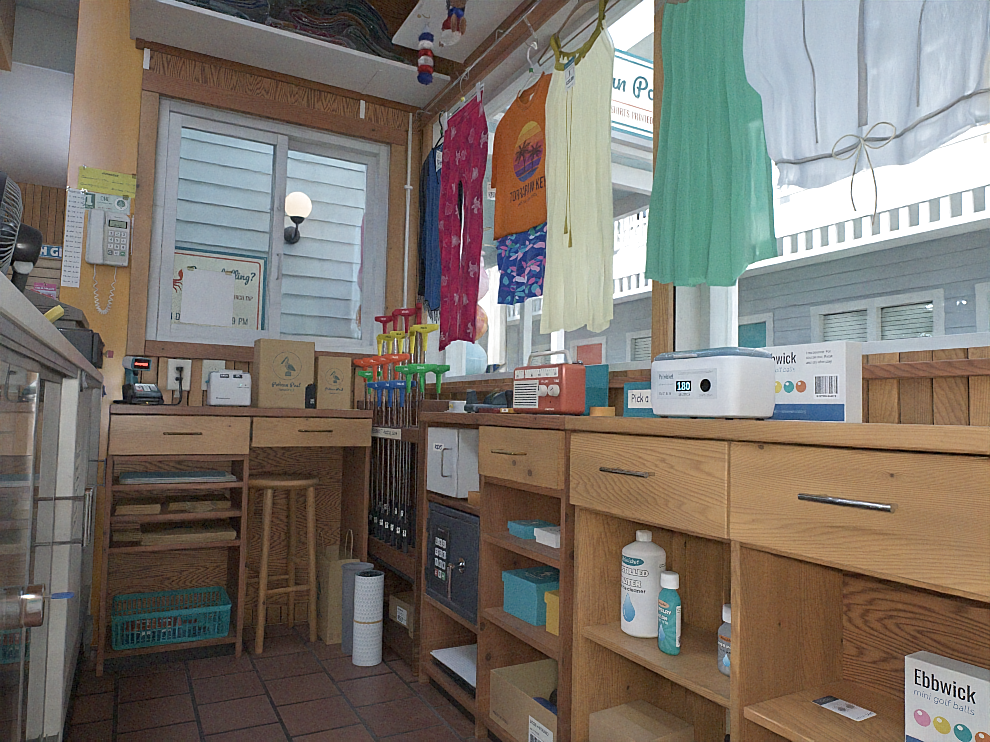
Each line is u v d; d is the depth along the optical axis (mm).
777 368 1216
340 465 2819
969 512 758
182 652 2254
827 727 985
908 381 1107
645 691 1506
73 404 1310
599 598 1456
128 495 2442
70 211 2397
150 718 1838
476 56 2567
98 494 2406
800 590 1127
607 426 1322
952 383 1047
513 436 1643
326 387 2689
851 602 1164
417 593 2187
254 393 2582
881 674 1111
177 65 2573
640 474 1195
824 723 998
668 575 1287
